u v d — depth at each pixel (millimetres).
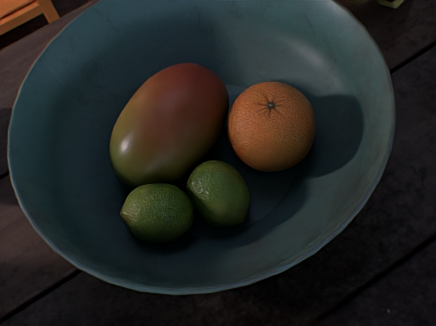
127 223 424
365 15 558
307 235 413
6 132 546
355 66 454
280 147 426
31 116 460
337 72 478
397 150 476
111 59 523
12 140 432
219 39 532
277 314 419
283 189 468
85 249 412
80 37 496
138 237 427
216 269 416
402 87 508
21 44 605
